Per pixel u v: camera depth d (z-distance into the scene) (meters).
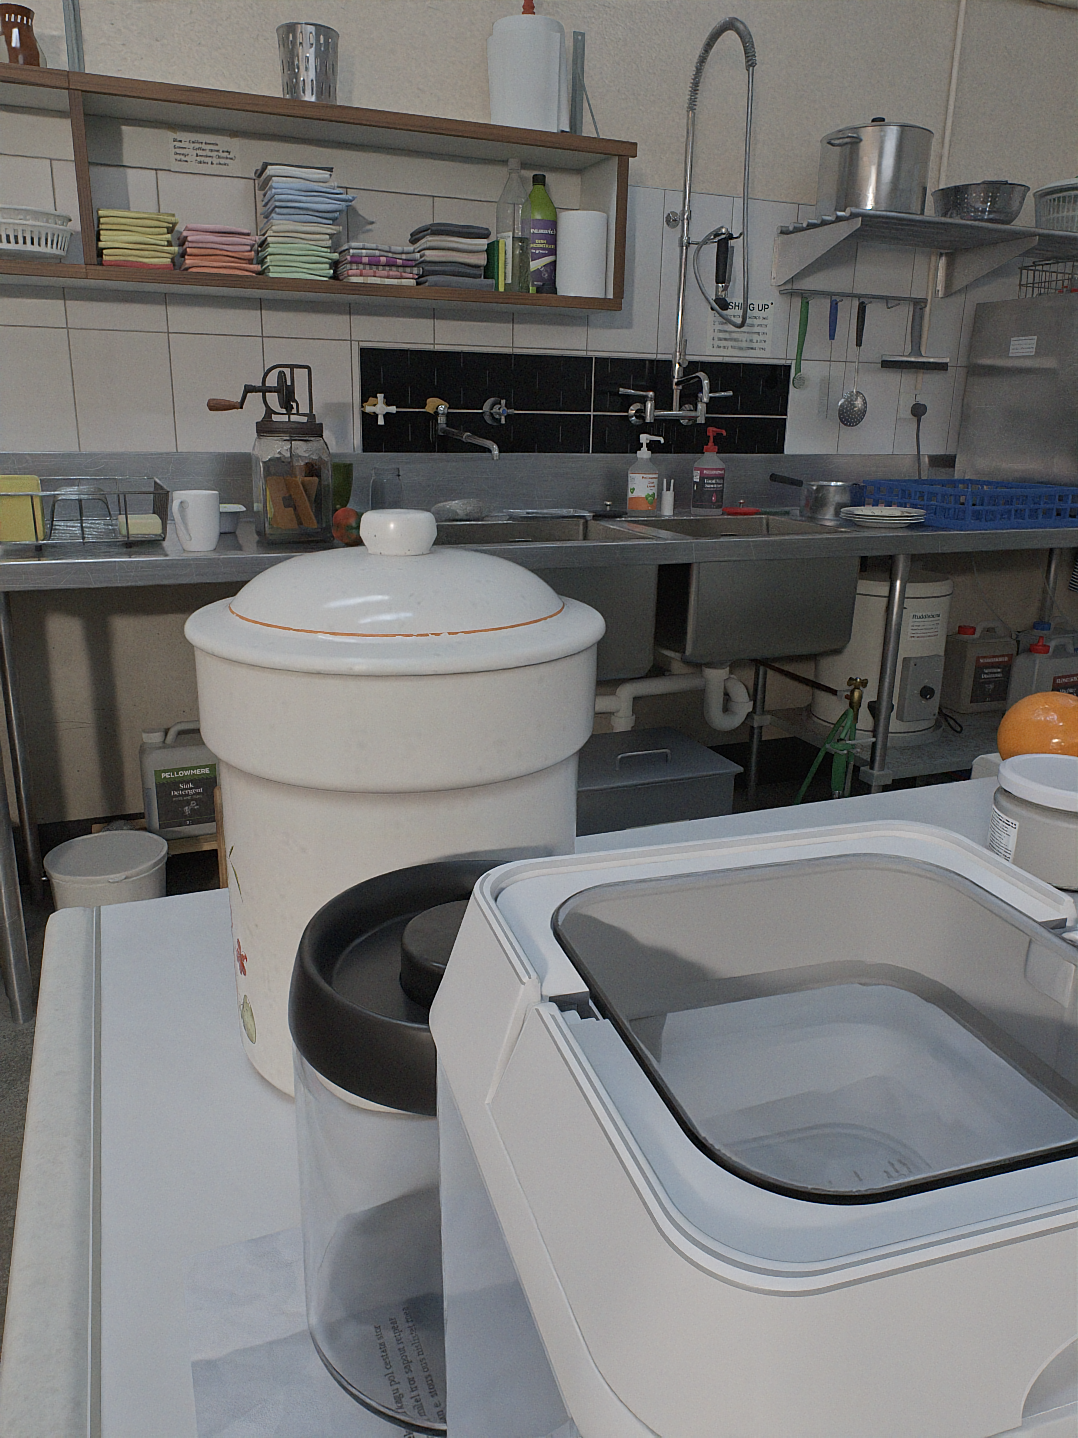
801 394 3.035
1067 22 3.049
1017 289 3.226
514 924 0.155
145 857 2.172
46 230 2.066
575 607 0.444
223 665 0.380
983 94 3.007
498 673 0.370
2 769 1.871
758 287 2.893
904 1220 0.099
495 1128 0.132
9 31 1.983
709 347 2.883
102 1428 0.292
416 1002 0.293
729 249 2.608
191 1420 0.295
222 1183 0.385
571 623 0.411
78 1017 0.486
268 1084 0.442
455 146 2.398
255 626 0.385
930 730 2.930
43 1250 0.352
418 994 0.292
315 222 2.240
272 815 0.391
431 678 0.360
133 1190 0.381
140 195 2.278
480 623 0.380
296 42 2.159
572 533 2.666
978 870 0.176
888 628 2.560
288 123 2.230
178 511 1.881
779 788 3.338
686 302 2.824
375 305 2.523
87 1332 0.325
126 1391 0.303
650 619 2.337
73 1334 0.321
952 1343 0.092
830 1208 0.100
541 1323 0.110
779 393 3.007
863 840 0.188
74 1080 0.441
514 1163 0.125
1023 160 3.117
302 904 0.395
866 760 2.745
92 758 2.560
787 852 0.182
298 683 0.362
